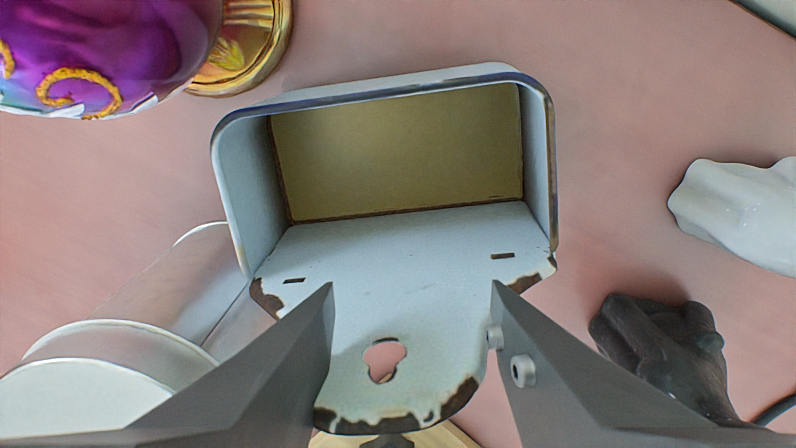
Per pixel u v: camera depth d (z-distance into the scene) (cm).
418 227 20.0
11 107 10.9
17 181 23.3
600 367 8.3
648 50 19.5
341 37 20.1
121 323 14.4
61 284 25.1
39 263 24.8
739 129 20.3
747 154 20.6
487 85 20.1
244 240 17.5
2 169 23.1
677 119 20.3
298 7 19.8
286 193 22.4
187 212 23.2
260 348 9.2
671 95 20.0
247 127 18.7
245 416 7.4
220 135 15.4
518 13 19.3
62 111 11.4
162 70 12.1
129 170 22.7
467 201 21.9
